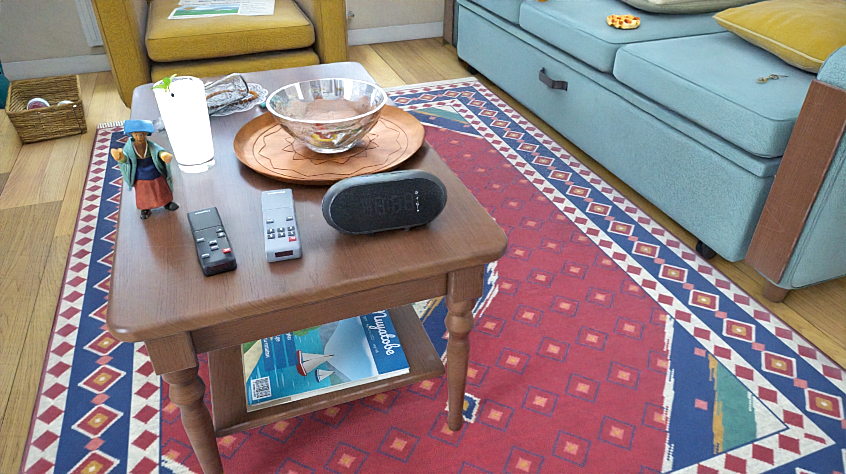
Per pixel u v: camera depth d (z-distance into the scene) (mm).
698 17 1912
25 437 1123
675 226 1734
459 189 991
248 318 823
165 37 1785
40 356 1297
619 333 1349
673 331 1355
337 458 1078
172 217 917
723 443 1107
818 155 1193
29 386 1226
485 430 1129
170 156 873
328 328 1141
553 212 1780
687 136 1542
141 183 888
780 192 1293
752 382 1230
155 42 1776
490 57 2519
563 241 1653
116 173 1976
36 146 2163
